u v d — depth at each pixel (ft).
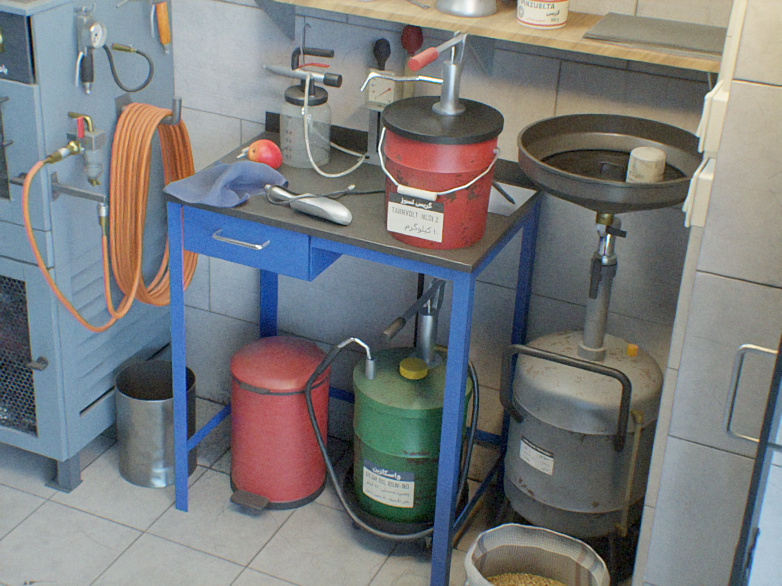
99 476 10.937
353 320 10.973
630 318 9.843
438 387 9.775
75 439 10.595
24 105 9.191
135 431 10.598
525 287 10.069
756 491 5.942
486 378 10.625
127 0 9.687
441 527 9.458
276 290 11.138
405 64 9.801
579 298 9.960
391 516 10.028
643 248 9.568
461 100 8.826
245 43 10.334
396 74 9.867
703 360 6.414
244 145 10.204
